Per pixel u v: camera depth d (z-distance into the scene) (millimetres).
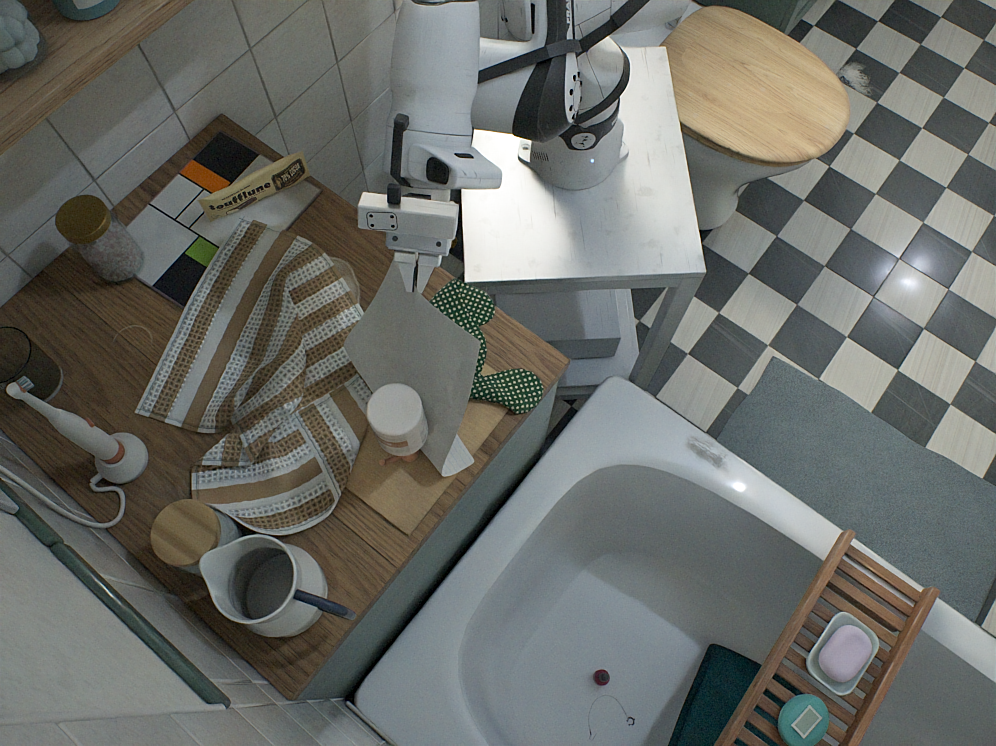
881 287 2060
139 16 815
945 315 2030
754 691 1138
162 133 1122
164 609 816
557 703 1545
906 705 1480
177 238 1102
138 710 494
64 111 967
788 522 1266
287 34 1208
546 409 1128
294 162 1098
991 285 2065
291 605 807
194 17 1043
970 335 2008
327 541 947
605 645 1587
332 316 1058
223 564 818
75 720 415
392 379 946
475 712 1224
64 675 482
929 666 1288
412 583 1086
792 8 2132
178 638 752
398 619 1181
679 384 1952
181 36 1045
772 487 1287
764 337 2003
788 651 1181
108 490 963
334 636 906
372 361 969
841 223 2136
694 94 1722
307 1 1202
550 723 1532
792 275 2071
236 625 910
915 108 2287
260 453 978
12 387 748
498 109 811
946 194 2173
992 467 1876
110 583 739
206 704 621
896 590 1225
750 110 1706
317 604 789
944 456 1875
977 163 2214
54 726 391
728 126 1691
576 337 1646
